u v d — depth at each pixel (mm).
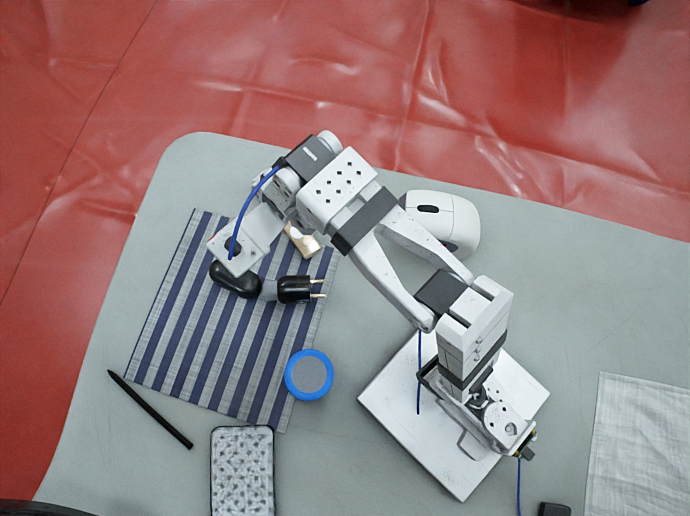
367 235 279
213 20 1631
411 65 1566
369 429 484
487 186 1412
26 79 1536
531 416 474
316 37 1602
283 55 1571
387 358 509
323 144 285
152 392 492
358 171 279
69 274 1293
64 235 1334
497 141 1469
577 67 1596
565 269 548
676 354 514
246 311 522
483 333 261
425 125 1483
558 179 1427
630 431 483
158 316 518
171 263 540
